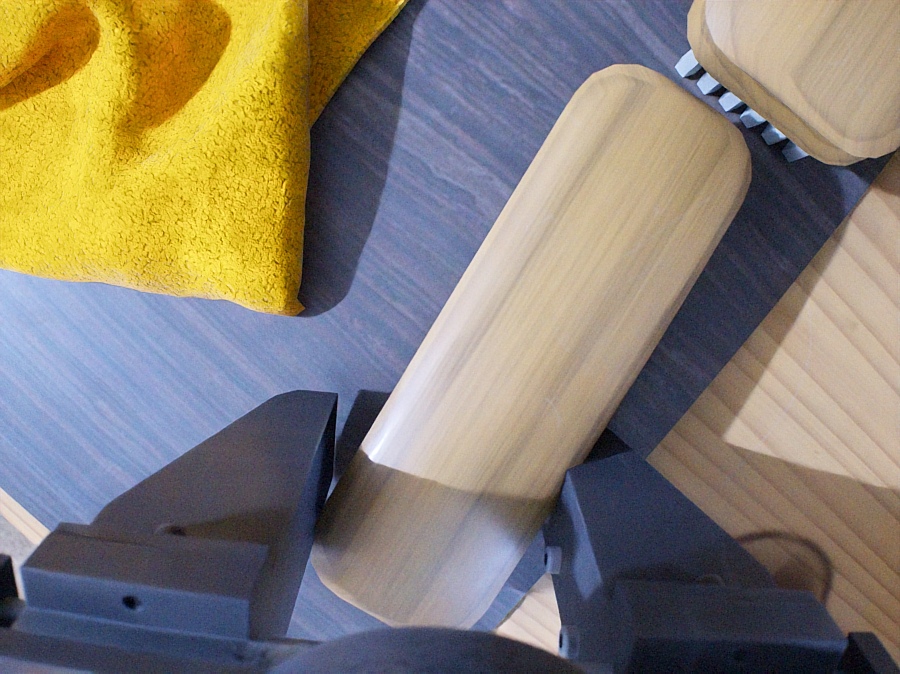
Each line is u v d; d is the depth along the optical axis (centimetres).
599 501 13.8
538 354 14.7
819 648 9.5
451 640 7.7
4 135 16.8
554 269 14.5
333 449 17.6
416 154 17.9
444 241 18.1
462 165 17.9
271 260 16.7
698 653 9.5
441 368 14.7
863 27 13.7
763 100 15.0
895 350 18.5
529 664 7.6
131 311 18.2
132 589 9.1
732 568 12.1
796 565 19.0
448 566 15.0
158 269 16.5
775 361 18.5
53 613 9.2
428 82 17.7
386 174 17.9
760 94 14.9
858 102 13.8
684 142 14.3
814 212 18.0
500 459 14.8
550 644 19.2
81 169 16.0
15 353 18.3
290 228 16.7
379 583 15.1
